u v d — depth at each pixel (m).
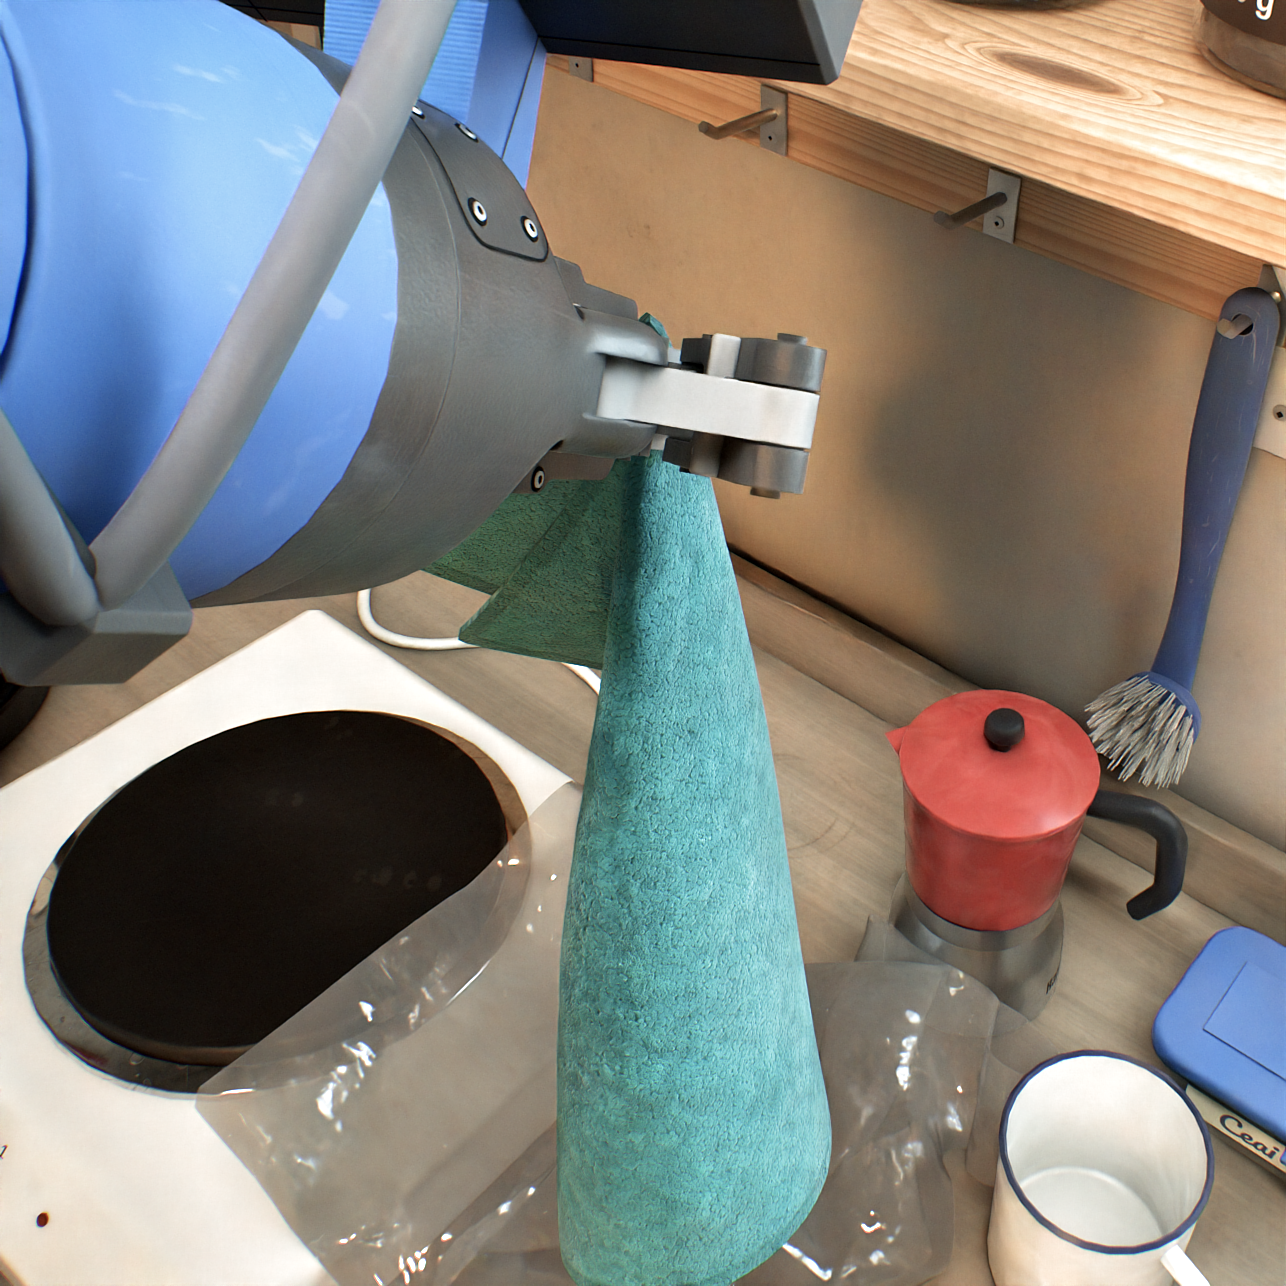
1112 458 0.721
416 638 0.892
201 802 0.685
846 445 0.828
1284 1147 0.641
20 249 0.123
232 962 0.619
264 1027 0.596
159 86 0.141
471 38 0.225
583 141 0.846
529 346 0.203
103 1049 0.594
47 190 0.126
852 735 0.861
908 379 0.778
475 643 0.433
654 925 0.385
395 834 0.678
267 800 0.689
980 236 0.710
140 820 0.674
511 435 0.205
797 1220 0.435
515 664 0.888
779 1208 0.428
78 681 0.149
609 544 0.397
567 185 0.871
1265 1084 0.644
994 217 0.672
